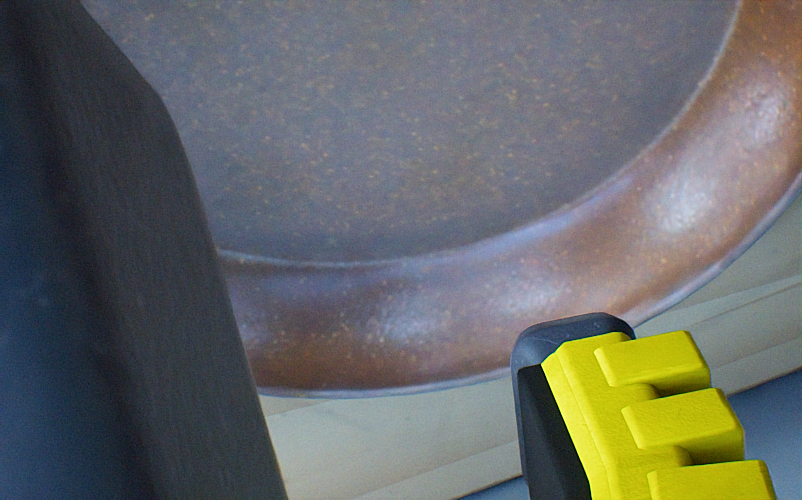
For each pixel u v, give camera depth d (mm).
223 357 54
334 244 348
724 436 171
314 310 351
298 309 351
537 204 341
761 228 315
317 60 313
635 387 179
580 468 171
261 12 305
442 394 393
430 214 342
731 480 164
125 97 52
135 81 56
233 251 348
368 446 407
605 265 338
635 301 333
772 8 300
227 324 57
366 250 349
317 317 351
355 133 326
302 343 350
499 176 335
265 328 350
